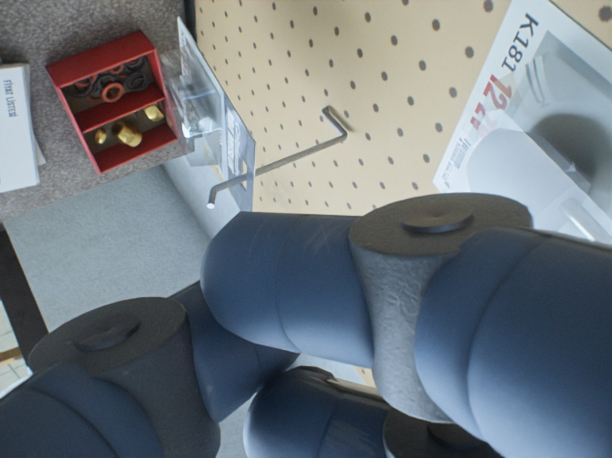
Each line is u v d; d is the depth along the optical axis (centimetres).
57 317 83.1
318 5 36.8
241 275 5.8
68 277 87.3
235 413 77.1
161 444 5.9
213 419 6.8
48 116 56.7
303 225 5.7
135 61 56.4
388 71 33.4
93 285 86.9
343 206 44.8
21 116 53.0
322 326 5.2
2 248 99.6
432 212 5.1
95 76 54.7
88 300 85.3
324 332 5.2
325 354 5.5
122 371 5.7
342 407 6.4
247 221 6.2
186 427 6.3
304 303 5.3
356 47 35.1
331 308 5.1
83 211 95.2
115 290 86.7
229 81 54.7
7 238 101.0
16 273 96.9
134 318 6.6
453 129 30.6
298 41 40.8
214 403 6.7
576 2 21.9
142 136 64.5
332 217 5.7
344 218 5.6
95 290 86.4
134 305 7.1
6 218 63.4
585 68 14.4
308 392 6.8
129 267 89.5
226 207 79.3
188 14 62.9
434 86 30.5
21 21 48.3
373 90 35.4
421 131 32.9
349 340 5.1
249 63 49.2
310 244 5.4
